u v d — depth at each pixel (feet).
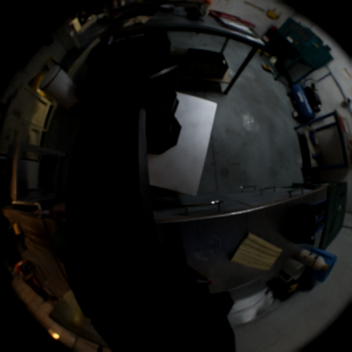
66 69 3.132
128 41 0.209
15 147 1.017
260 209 1.191
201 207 1.855
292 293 1.047
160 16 1.103
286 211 1.249
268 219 1.207
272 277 1.249
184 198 2.969
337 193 1.576
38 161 2.995
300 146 4.851
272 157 4.528
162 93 0.274
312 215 0.956
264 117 4.521
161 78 0.230
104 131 0.169
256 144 4.423
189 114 1.695
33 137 2.363
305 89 3.436
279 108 4.695
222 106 4.259
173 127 1.636
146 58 0.250
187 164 1.686
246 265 1.144
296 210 1.201
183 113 1.684
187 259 1.090
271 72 4.715
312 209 0.995
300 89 3.694
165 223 1.069
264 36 3.345
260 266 1.173
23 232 0.730
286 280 1.312
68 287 0.850
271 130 4.555
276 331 0.472
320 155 4.200
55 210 2.742
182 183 1.677
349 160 1.920
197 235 1.103
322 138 3.974
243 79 4.445
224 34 1.476
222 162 4.225
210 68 3.060
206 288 0.452
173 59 0.259
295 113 4.558
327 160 3.893
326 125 3.355
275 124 4.604
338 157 3.073
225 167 4.238
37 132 2.562
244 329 0.786
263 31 3.197
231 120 4.295
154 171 1.632
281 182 4.590
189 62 2.816
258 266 1.172
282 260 1.265
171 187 1.658
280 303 0.996
